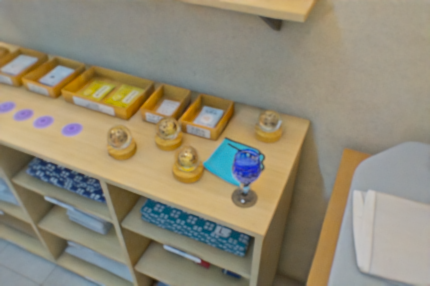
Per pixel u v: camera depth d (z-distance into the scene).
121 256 1.377
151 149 1.010
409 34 0.835
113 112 1.099
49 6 1.243
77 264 1.652
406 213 0.777
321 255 0.827
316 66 0.978
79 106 1.156
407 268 0.680
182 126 1.041
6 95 1.204
